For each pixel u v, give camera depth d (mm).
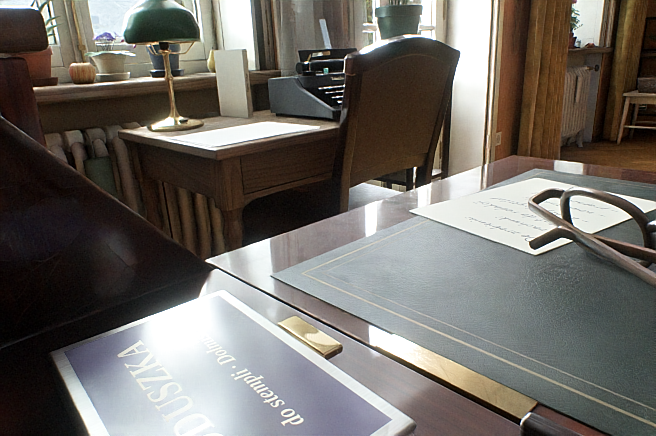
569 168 458
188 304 198
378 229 320
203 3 1924
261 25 1798
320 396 140
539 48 2956
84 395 146
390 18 1674
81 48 1634
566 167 462
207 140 1067
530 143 3139
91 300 224
